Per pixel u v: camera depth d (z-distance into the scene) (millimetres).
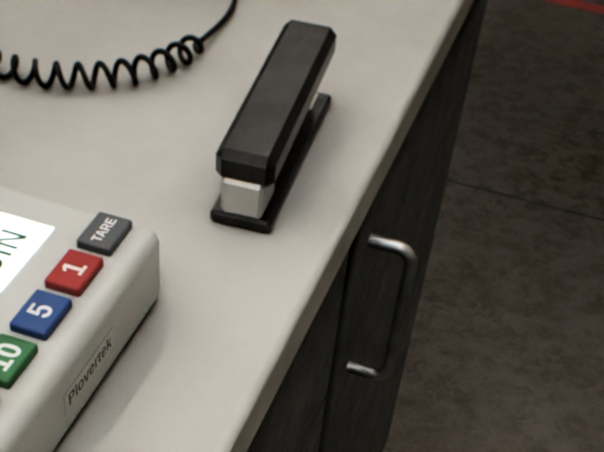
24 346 433
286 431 675
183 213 584
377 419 1286
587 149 2376
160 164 615
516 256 2090
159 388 491
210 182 606
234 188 559
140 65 691
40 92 661
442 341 1904
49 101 654
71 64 686
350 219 597
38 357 436
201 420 479
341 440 976
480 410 1791
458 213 2176
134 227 499
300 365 651
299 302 540
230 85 681
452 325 1936
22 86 664
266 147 550
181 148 628
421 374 1842
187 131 641
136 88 671
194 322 524
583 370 1876
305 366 670
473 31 1012
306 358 664
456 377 1843
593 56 2678
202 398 488
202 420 479
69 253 476
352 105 674
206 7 752
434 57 732
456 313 1960
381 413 1316
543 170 2306
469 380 1840
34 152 615
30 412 420
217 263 556
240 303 536
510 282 2033
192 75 687
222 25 727
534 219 2179
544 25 2777
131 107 655
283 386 616
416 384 1824
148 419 477
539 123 2439
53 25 720
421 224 1088
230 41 721
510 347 1905
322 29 628
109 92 666
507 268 2062
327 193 606
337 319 741
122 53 700
